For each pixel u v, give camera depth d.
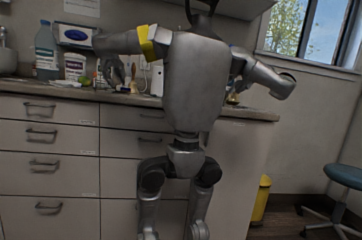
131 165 0.860
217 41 0.532
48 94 0.703
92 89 0.854
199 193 0.744
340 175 1.211
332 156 1.755
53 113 0.742
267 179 1.397
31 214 0.842
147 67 1.248
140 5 1.150
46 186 0.818
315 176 1.786
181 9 1.196
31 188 0.809
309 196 1.840
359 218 1.531
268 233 1.354
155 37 0.497
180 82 0.521
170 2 1.159
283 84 0.556
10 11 1.043
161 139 0.844
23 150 0.760
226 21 1.263
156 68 0.934
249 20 1.267
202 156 0.636
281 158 1.656
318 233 1.419
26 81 0.805
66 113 0.751
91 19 1.126
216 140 0.900
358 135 1.606
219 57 0.539
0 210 0.812
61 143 0.779
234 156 0.942
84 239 0.926
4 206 0.810
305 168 1.736
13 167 0.771
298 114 1.562
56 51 0.967
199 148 0.665
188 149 0.618
